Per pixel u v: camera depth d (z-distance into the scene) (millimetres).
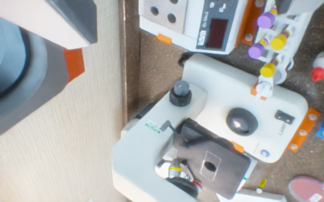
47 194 805
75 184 907
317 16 509
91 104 779
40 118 644
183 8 539
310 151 680
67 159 807
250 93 612
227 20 541
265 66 494
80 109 749
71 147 796
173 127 570
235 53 644
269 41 505
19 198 713
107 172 1058
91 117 808
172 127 568
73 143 795
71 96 696
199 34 566
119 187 559
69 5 58
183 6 537
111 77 797
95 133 865
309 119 630
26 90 583
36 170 717
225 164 555
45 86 599
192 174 639
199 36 569
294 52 560
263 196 845
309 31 530
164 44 748
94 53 692
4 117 549
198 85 687
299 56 567
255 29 583
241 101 641
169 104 643
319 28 518
